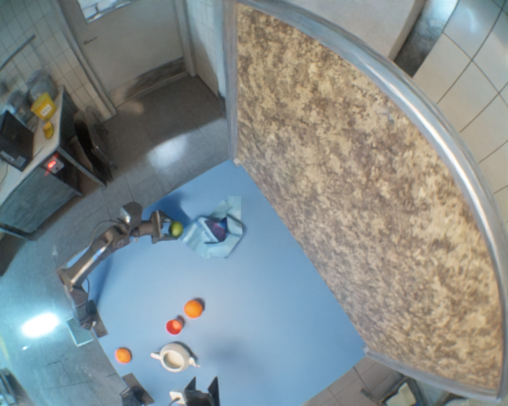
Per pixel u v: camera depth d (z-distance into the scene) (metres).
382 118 0.242
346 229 0.486
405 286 0.352
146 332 0.719
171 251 0.844
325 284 0.813
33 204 1.225
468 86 0.268
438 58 0.311
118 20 1.236
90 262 0.500
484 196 0.119
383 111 0.233
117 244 0.561
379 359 0.570
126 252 0.832
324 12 0.480
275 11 0.239
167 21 1.575
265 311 0.774
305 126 0.420
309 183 0.538
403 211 0.289
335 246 0.583
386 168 0.285
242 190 0.945
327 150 0.401
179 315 0.755
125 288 0.778
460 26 0.164
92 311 0.715
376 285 0.464
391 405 0.877
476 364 0.133
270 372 0.680
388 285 0.413
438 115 0.151
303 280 0.819
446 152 0.153
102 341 0.678
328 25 0.195
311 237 0.712
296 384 0.656
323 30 0.201
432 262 0.259
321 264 0.753
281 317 0.766
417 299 0.323
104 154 1.627
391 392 0.941
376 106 0.239
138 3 1.188
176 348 0.653
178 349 0.652
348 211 0.443
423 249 0.272
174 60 2.116
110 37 1.354
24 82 0.918
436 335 0.277
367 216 0.388
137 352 0.681
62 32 0.859
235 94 0.600
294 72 0.344
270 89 0.446
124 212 0.581
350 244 0.501
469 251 0.175
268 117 0.532
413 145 0.216
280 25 0.283
